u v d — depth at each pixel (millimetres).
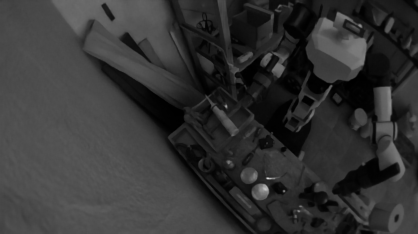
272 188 744
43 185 92
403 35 630
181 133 1032
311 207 640
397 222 336
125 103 760
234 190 656
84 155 206
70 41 467
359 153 1343
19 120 98
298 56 1686
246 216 689
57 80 248
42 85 181
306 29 564
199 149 949
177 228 279
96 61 733
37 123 133
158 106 1196
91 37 601
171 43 1172
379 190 1025
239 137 915
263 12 1020
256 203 724
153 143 697
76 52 475
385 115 378
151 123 1048
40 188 85
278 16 1043
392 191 920
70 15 536
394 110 1184
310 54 595
